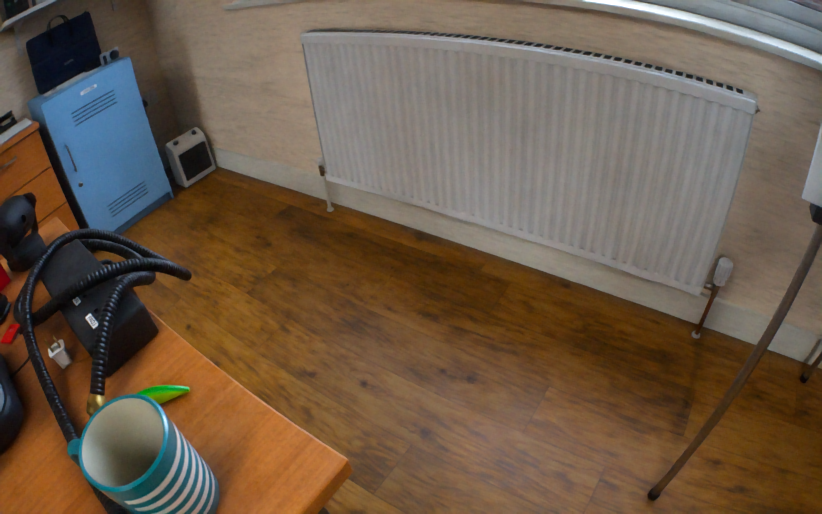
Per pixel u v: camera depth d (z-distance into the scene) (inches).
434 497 39.24
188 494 10.57
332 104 62.04
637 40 38.67
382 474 41.49
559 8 41.27
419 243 68.90
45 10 59.37
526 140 48.96
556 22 42.41
